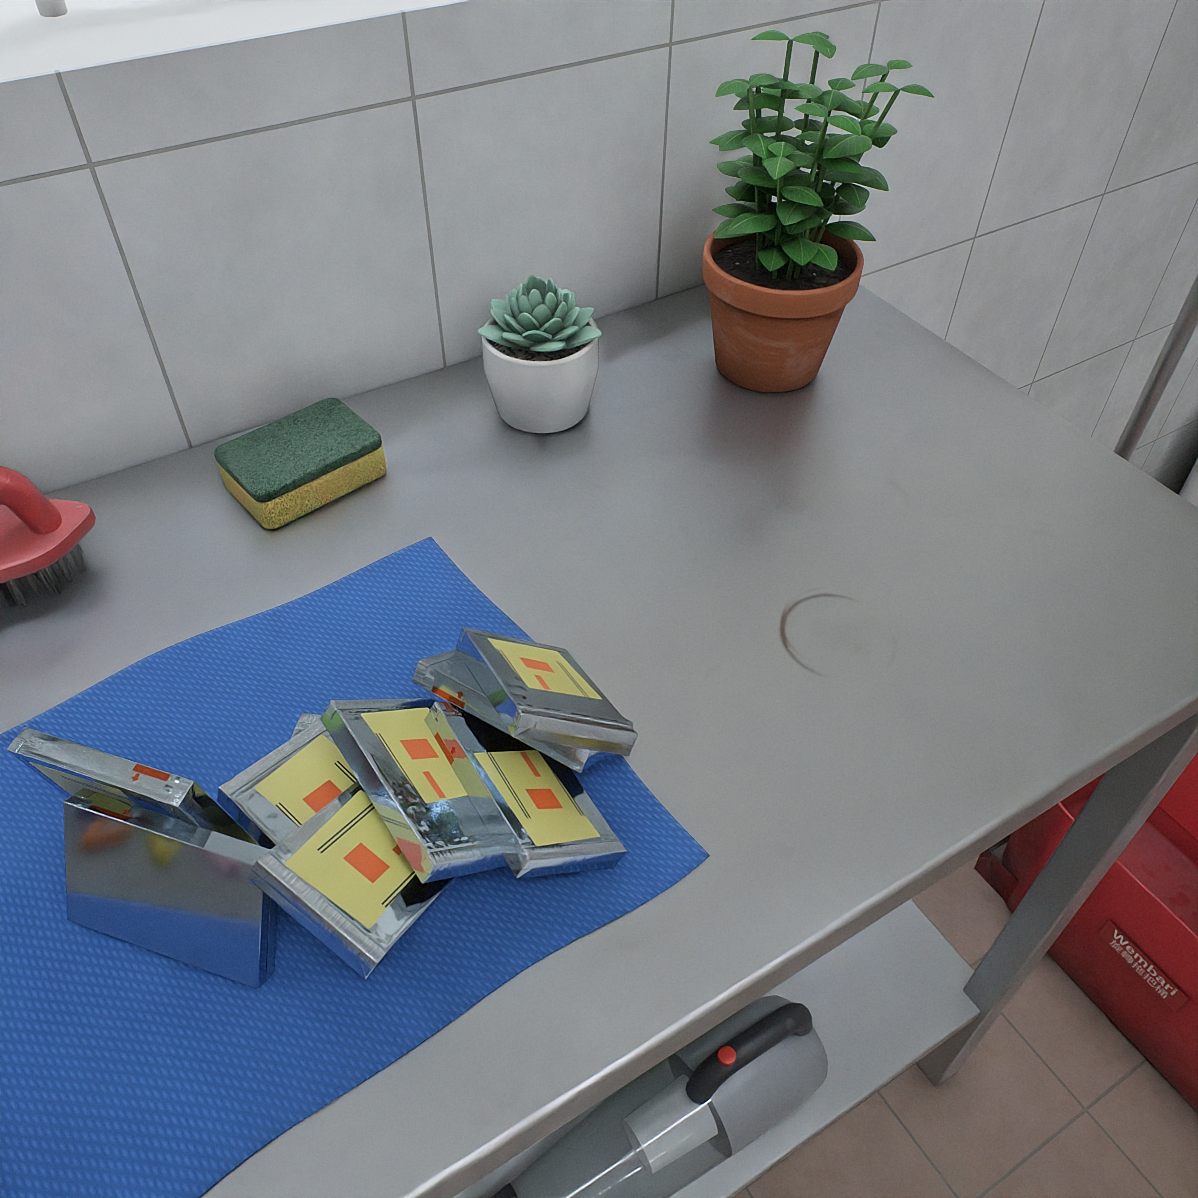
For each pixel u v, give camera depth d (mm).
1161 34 1009
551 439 734
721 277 713
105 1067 432
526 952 469
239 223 646
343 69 620
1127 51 998
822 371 798
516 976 462
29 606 616
